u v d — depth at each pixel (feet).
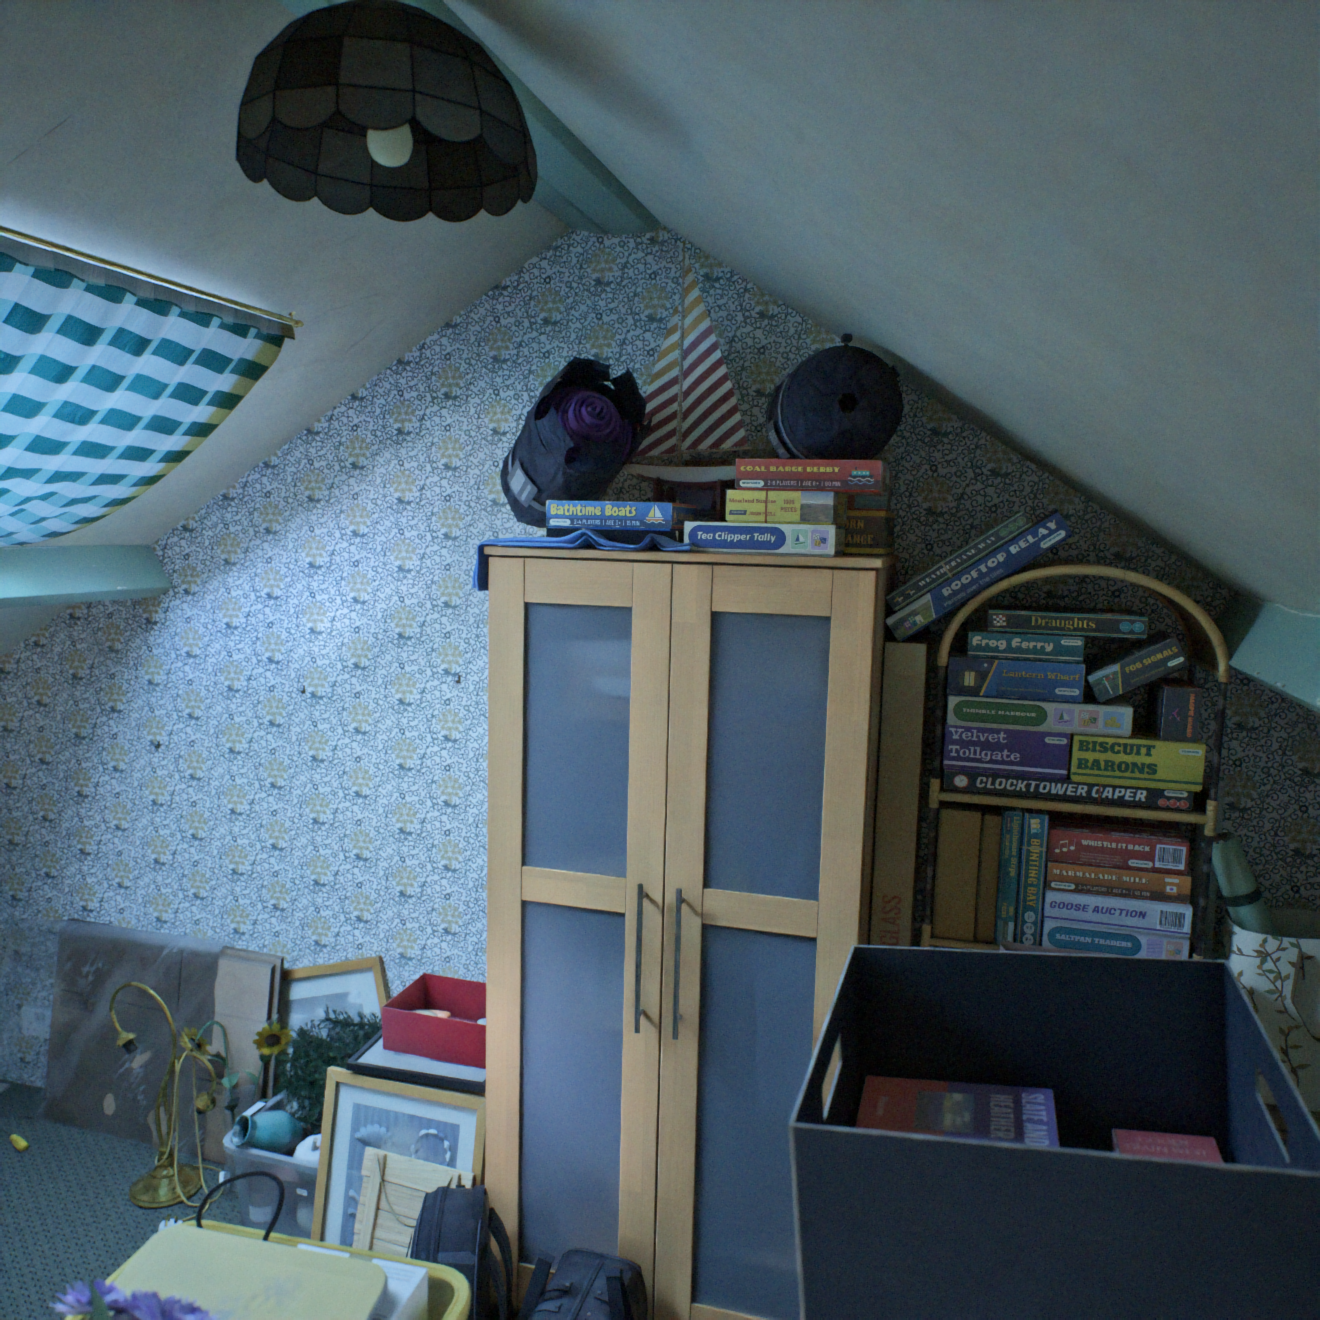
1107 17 1.479
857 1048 4.586
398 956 9.824
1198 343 2.614
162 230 6.000
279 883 10.095
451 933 9.642
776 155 3.581
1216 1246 2.891
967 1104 4.326
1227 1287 2.894
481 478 9.061
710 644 6.932
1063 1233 3.011
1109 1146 4.395
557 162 6.838
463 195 5.080
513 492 8.147
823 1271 3.243
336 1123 8.416
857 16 2.029
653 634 7.024
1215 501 4.541
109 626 10.303
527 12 3.940
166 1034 10.215
